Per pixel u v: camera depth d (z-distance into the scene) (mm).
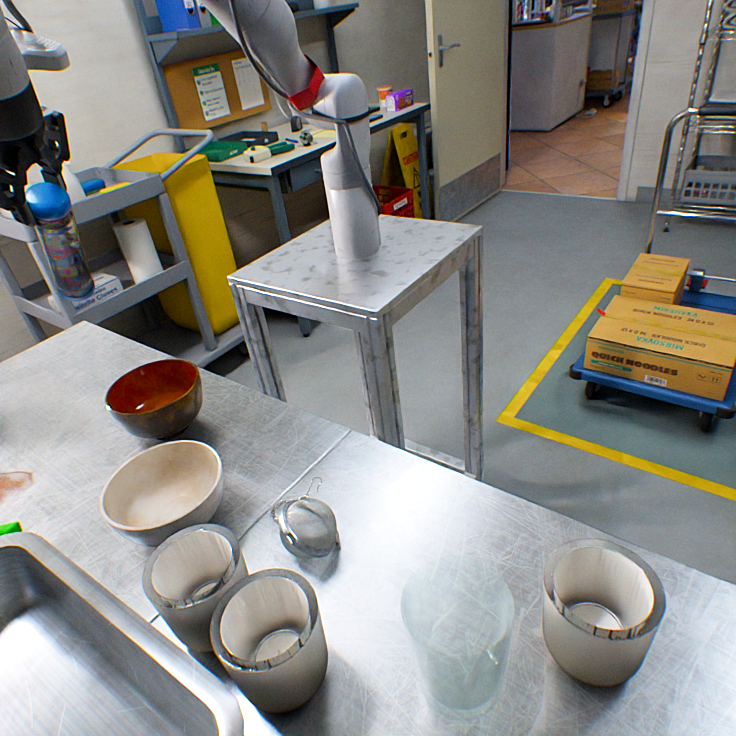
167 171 1916
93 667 437
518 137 5251
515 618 428
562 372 2119
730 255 2739
